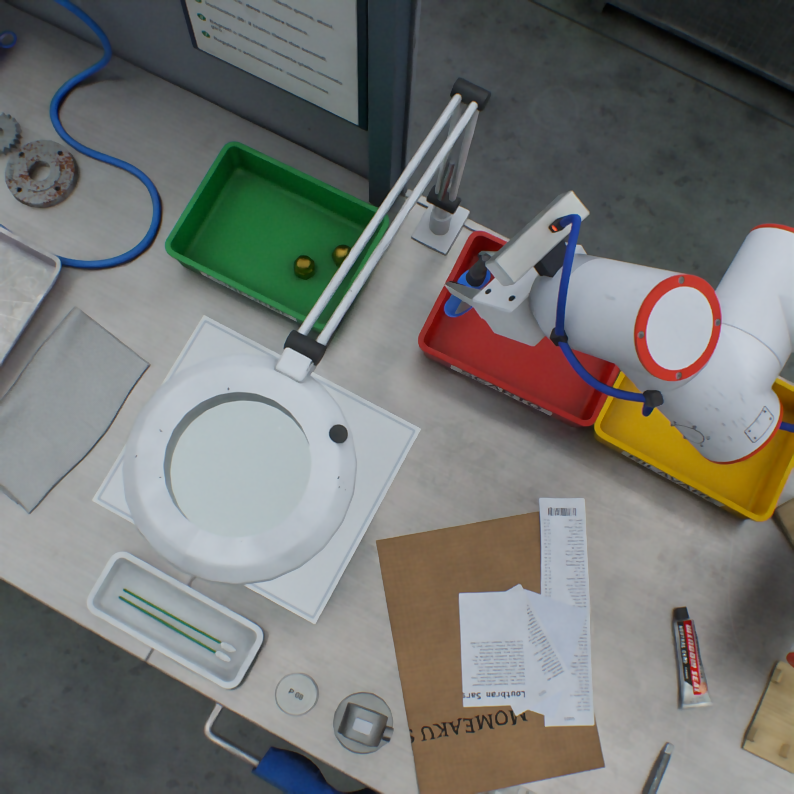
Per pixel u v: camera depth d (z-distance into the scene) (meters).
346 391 1.258
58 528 1.216
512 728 1.165
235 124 1.345
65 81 1.357
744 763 1.165
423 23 2.383
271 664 1.183
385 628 1.195
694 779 1.160
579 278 0.820
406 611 1.196
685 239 2.265
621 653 1.192
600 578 1.213
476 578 1.206
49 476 1.227
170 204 1.317
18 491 1.221
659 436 1.252
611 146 2.316
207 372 0.889
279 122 1.310
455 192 1.205
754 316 0.824
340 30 1.007
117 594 1.196
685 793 1.156
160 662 1.181
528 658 1.182
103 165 1.328
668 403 0.811
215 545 0.855
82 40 1.373
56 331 1.262
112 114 1.346
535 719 1.168
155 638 1.175
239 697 1.173
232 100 1.320
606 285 0.789
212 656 1.181
